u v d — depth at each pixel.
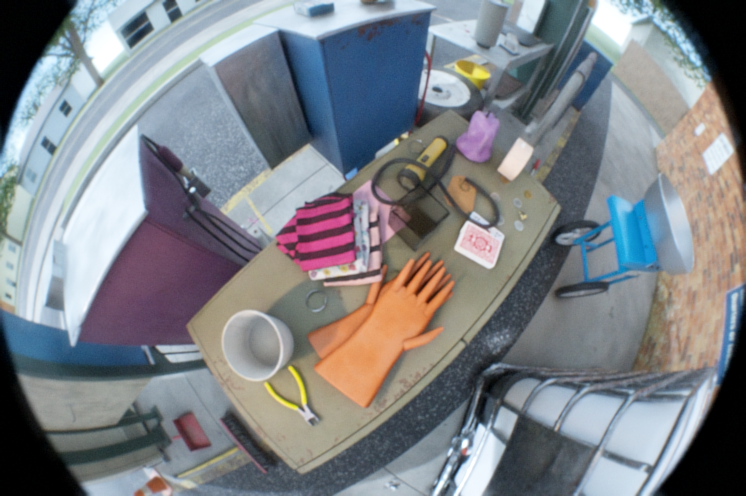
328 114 0.543
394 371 0.386
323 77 0.424
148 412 0.937
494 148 0.542
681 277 0.747
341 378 0.361
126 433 0.600
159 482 0.602
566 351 1.102
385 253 0.457
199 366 0.976
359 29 0.359
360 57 0.430
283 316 0.420
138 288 0.352
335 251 0.432
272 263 0.454
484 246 0.440
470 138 0.487
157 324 0.473
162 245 0.359
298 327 0.414
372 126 0.685
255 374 0.333
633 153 1.751
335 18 0.344
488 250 0.437
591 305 1.185
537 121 1.741
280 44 0.395
